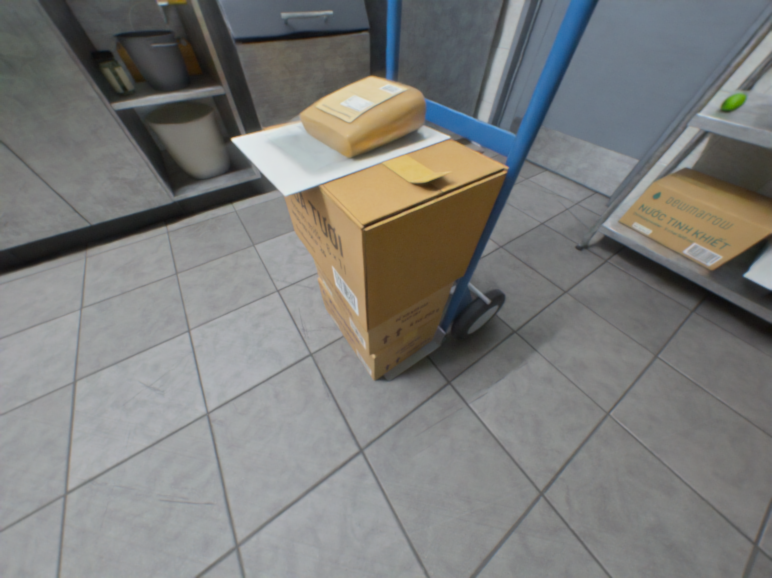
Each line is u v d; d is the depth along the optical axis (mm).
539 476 605
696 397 723
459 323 712
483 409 698
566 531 546
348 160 366
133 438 648
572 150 1402
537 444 646
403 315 550
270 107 1054
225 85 988
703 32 925
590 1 244
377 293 384
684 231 862
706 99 681
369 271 334
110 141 902
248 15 868
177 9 1115
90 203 978
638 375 763
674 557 522
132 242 1117
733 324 877
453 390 730
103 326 851
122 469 608
